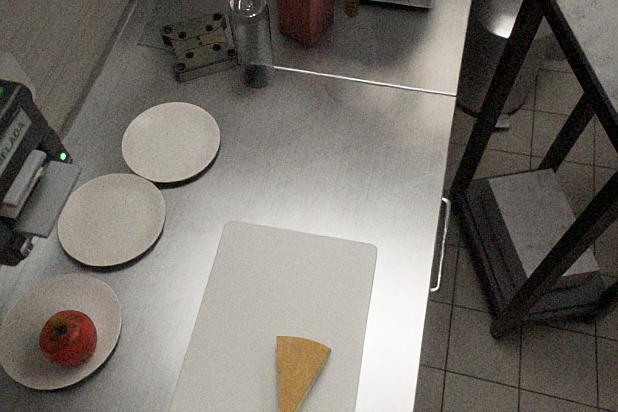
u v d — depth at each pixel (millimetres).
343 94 1062
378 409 792
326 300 850
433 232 920
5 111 518
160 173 975
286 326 833
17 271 895
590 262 1587
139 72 1099
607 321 1764
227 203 955
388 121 1029
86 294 875
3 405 810
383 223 930
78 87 998
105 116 1050
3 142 517
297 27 1096
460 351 1727
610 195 1039
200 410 780
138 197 956
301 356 769
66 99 970
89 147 1017
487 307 1791
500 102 1467
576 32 1074
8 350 832
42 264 911
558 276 1332
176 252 914
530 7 1209
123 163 999
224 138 1020
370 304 864
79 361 795
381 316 855
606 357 1713
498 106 1480
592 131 2099
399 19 1149
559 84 2207
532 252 1605
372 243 913
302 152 1001
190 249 916
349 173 978
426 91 1061
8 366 819
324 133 1020
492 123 1541
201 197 962
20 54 843
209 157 982
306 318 838
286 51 1116
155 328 855
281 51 1117
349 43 1122
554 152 1751
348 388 789
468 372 1698
